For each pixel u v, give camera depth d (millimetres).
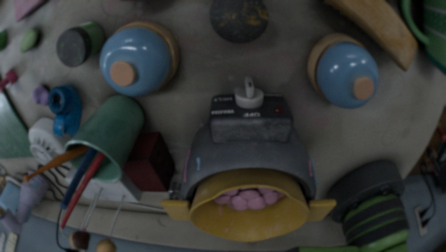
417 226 269
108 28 120
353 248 202
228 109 143
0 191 639
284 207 215
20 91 165
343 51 91
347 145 204
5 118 197
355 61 87
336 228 356
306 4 87
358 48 83
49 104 164
